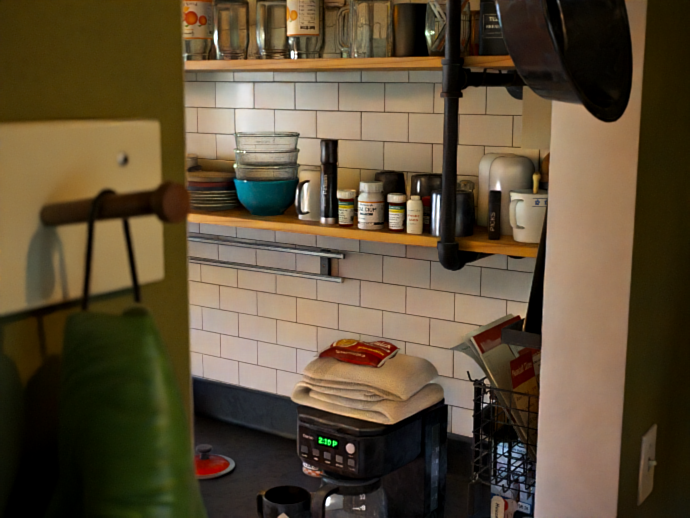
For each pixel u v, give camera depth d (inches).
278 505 72.60
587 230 54.61
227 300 99.69
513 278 81.64
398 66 71.38
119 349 17.02
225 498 82.08
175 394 17.13
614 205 53.55
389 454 66.37
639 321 56.12
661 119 55.66
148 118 21.57
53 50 19.20
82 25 19.75
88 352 17.39
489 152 81.20
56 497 18.09
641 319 56.43
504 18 42.79
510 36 42.89
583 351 55.78
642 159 53.34
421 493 71.08
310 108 90.54
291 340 95.80
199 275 101.36
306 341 94.78
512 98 79.36
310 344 94.56
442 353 86.52
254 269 95.86
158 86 21.73
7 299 17.98
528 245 68.35
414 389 66.93
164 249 22.43
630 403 56.30
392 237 73.80
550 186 55.44
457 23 67.07
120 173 20.03
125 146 20.07
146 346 16.94
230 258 98.63
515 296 81.78
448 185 69.02
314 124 90.54
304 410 68.75
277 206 83.00
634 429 57.59
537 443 58.28
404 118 85.18
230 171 96.98
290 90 91.48
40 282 18.58
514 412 63.69
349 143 88.70
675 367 64.45
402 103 85.07
